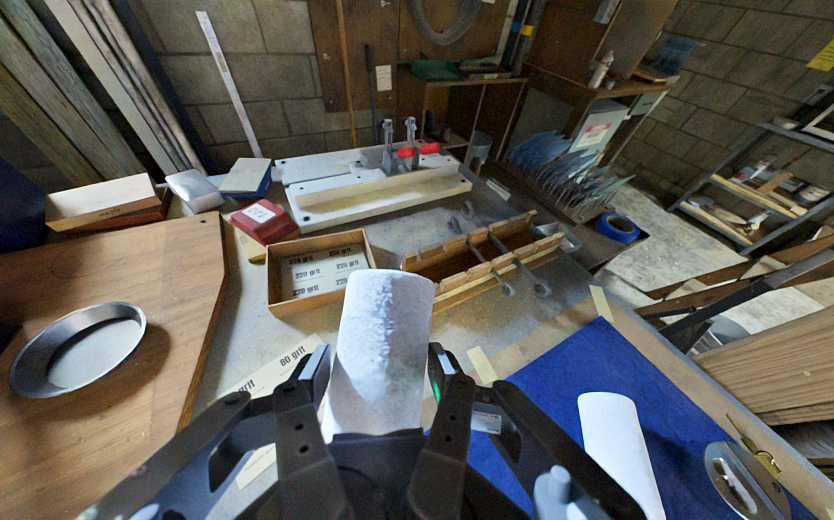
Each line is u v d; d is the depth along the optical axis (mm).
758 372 361
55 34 945
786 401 346
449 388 107
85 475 234
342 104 1565
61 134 1046
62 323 301
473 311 412
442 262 462
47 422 255
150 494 61
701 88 2236
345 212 506
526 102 2127
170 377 292
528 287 456
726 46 2054
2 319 313
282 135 1545
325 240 447
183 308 346
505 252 448
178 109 1140
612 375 362
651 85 1905
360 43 1391
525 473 89
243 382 312
